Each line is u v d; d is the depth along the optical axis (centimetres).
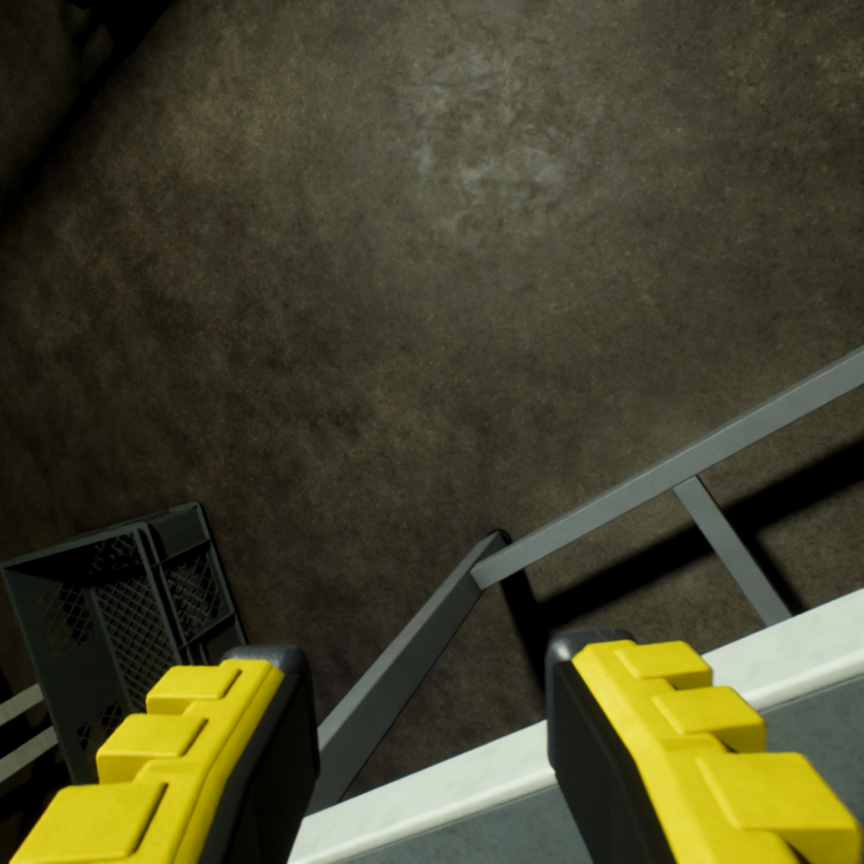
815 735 14.6
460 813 18.9
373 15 95.4
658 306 86.2
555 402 93.6
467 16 90.1
